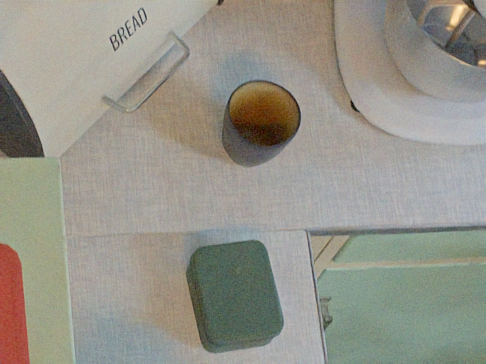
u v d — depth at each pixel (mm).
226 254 1488
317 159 1618
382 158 1637
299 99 1647
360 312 1953
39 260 888
